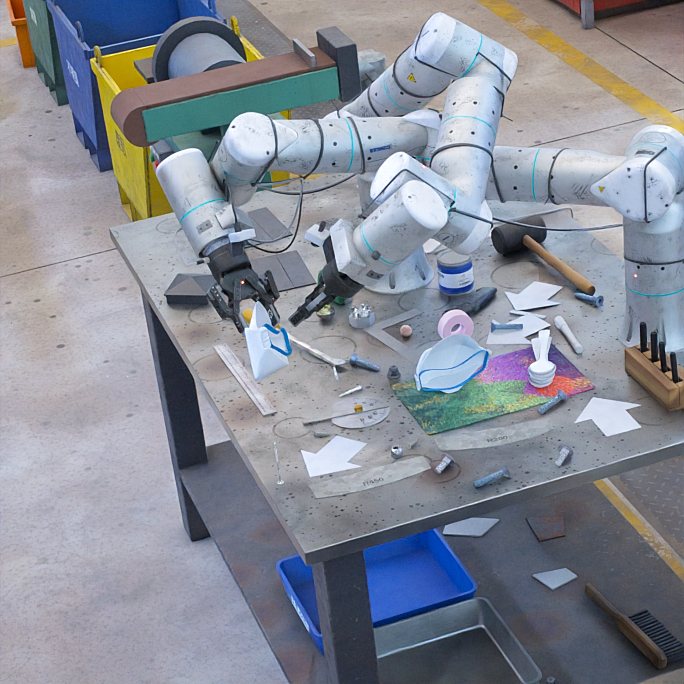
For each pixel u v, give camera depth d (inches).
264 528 173.48
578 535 167.02
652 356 139.29
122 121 191.83
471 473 132.42
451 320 147.60
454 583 162.32
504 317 152.06
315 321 155.07
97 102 264.68
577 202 138.86
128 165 248.57
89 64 258.76
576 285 154.31
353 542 127.15
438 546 164.86
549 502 172.06
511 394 141.16
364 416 140.62
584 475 131.32
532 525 168.88
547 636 154.99
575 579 161.39
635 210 136.57
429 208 124.66
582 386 141.03
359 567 130.71
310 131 137.31
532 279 157.36
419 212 123.82
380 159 139.33
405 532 128.25
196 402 181.36
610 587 159.86
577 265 158.69
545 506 171.56
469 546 167.38
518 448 134.61
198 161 138.59
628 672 149.85
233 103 194.21
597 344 146.52
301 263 164.61
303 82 195.82
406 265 157.30
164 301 161.34
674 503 184.75
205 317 157.88
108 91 245.81
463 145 131.64
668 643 150.49
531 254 161.46
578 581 161.09
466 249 130.40
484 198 131.71
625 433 134.78
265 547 170.77
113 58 254.58
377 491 131.73
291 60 198.17
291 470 135.38
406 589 162.62
